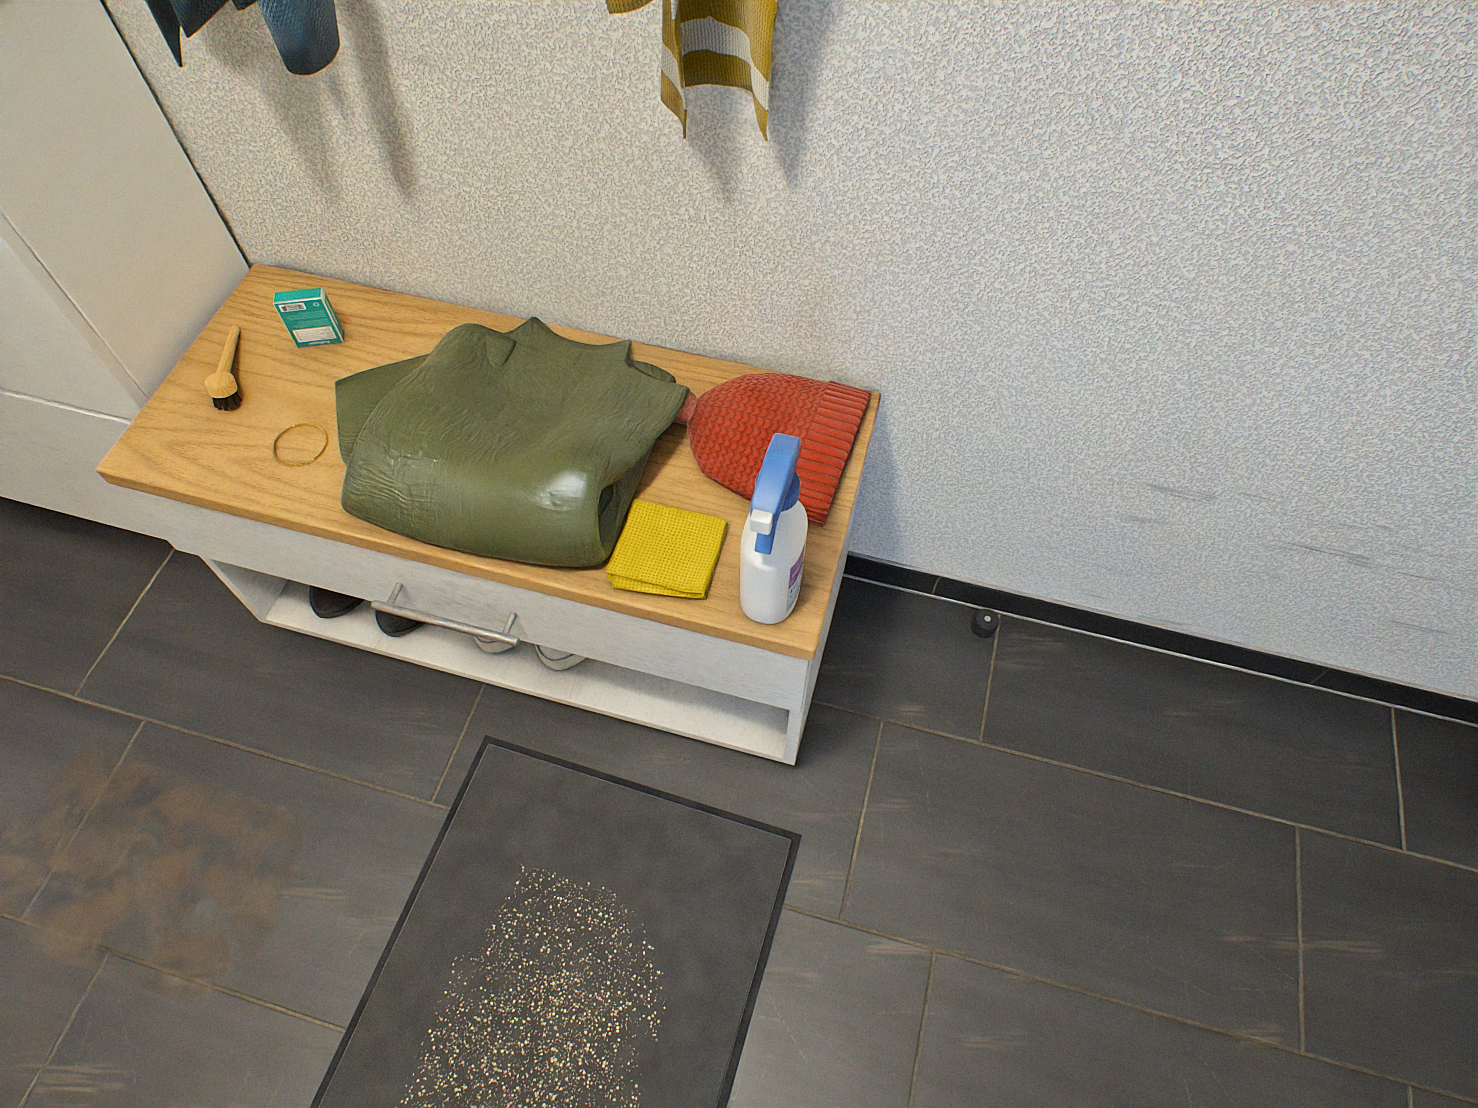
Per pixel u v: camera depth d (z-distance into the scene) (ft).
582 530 3.320
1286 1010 4.126
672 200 3.471
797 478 2.894
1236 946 4.264
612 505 3.551
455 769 4.691
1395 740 4.770
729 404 3.801
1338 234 2.881
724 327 3.949
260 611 4.897
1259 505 3.961
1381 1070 4.003
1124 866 4.449
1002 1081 3.987
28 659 4.997
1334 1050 4.043
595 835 4.495
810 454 3.662
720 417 3.773
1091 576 4.706
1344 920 4.320
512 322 4.161
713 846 4.468
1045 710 4.855
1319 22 2.421
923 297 3.530
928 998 4.154
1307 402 3.446
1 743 4.754
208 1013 4.116
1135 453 3.907
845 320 3.732
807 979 4.195
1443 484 3.590
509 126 3.392
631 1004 4.114
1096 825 4.549
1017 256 3.267
